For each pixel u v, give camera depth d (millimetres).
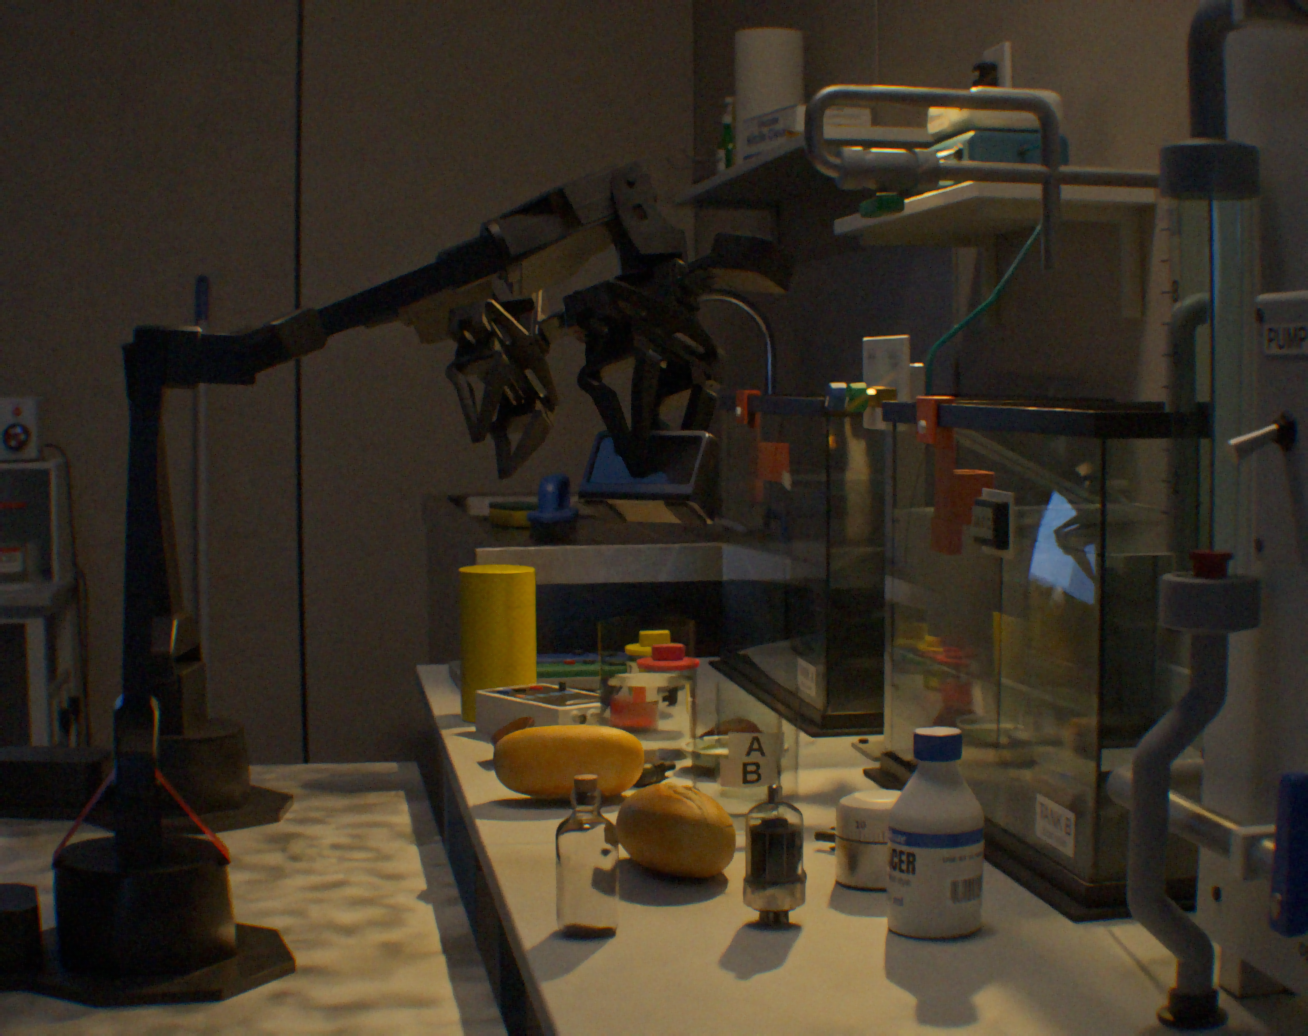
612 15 4374
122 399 4252
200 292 4239
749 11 3870
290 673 4348
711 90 4255
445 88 4325
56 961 1371
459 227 4349
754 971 1205
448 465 4377
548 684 2304
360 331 4328
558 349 4401
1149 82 2007
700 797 1451
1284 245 1032
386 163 4314
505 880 1434
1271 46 1033
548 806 1688
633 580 2610
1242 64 1070
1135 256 2046
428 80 4318
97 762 1897
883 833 1390
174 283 4255
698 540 2750
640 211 1440
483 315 1754
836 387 1916
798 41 3272
